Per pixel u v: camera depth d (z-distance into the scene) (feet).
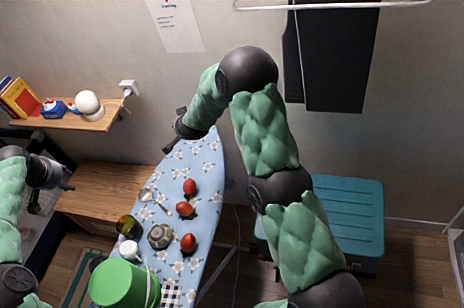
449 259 5.703
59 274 7.153
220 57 3.961
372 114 4.108
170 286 3.544
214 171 4.408
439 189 5.040
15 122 5.428
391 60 3.399
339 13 2.764
